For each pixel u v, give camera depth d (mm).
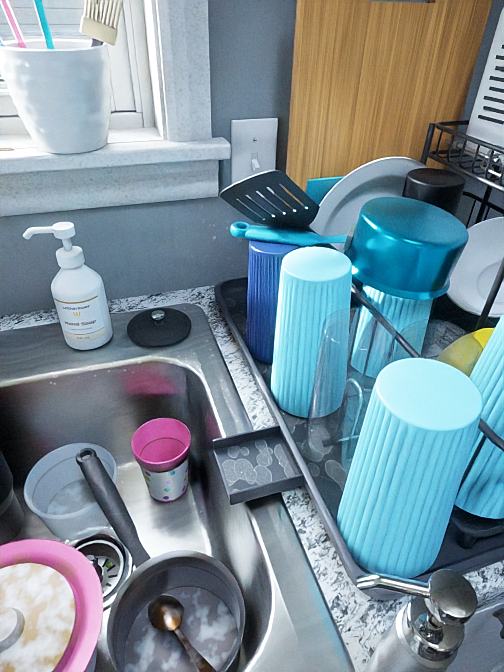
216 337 671
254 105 637
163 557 515
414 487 311
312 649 352
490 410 355
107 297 741
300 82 563
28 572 491
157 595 553
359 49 560
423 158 641
